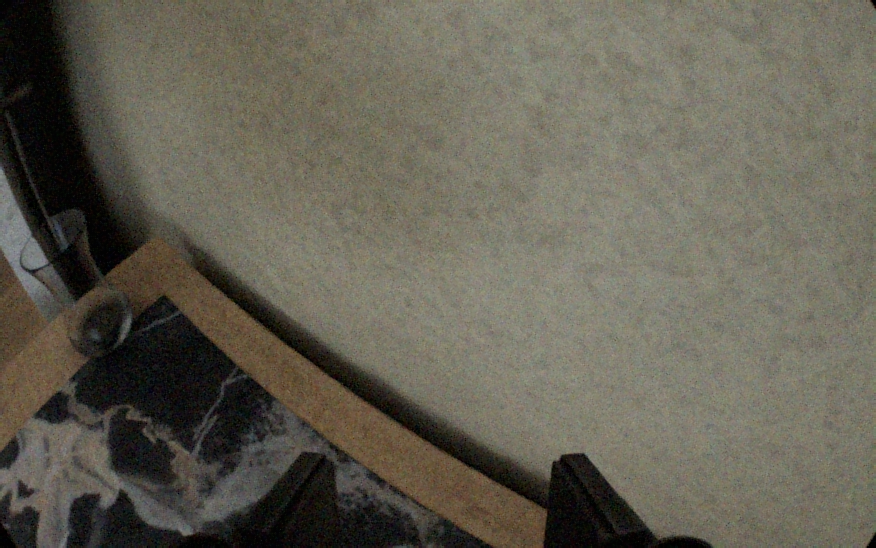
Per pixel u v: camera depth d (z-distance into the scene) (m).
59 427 0.211
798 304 0.103
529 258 0.158
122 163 0.398
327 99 0.168
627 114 0.108
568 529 0.076
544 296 0.165
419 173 0.164
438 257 0.186
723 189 0.102
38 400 0.221
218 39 0.183
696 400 0.148
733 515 0.171
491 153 0.141
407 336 0.237
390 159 0.168
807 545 0.147
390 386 0.288
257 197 0.246
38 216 0.550
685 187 0.109
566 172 0.130
